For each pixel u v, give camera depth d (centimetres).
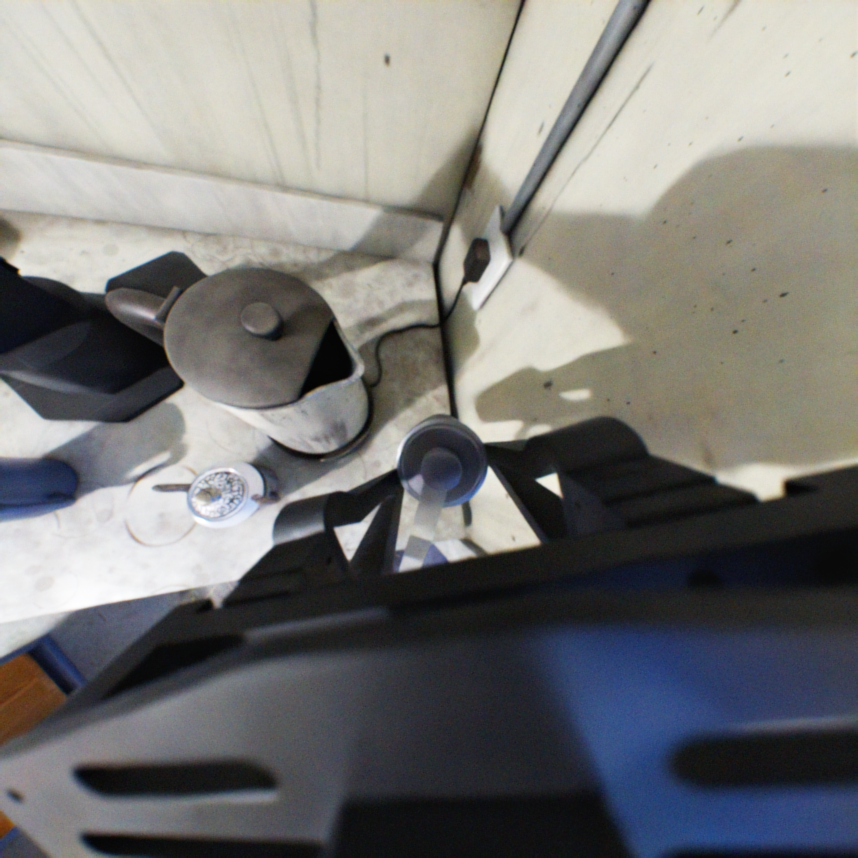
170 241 35.9
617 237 14.8
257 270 16.1
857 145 7.4
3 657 74.7
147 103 25.0
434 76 24.9
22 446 27.6
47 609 25.5
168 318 14.3
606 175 15.1
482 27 22.2
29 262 31.2
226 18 20.6
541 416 22.4
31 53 21.3
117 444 29.7
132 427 30.4
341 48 22.7
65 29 20.4
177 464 30.8
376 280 43.1
